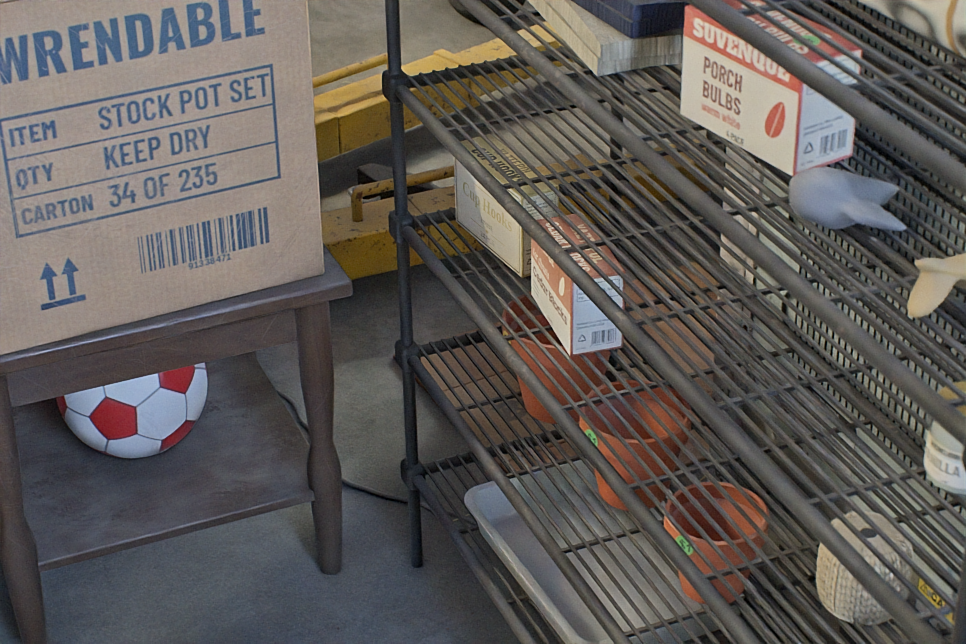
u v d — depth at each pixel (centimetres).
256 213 207.3
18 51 185.9
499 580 236.2
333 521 232.8
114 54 190.6
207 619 230.6
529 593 207.3
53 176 194.0
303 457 236.7
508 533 218.1
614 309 161.1
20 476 212.6
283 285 213.4
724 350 212.8
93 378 211.2
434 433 264.4
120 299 204.6
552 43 356.1
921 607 187.1
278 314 217.1
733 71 145.1
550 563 213.2
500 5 174.1
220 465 235.5
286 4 196.8
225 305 209.8
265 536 244.7
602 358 186.2
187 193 202.1
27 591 219.1
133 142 196.2
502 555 212.1
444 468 231.9
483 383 273.7
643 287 297.0
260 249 209.7
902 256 168.3
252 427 242.6
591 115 155.4
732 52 144.6
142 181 198.9
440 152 341.6
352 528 245.9
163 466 235.5
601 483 193.1
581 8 164.2
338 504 232.0
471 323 289.9
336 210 295.7
